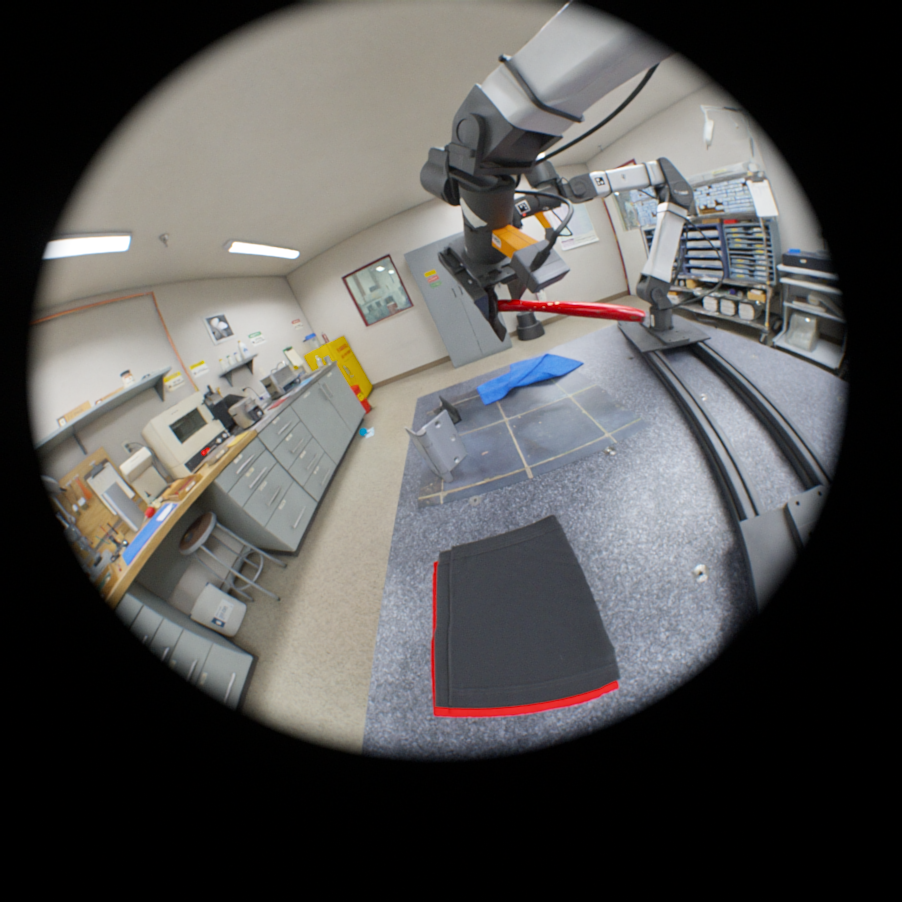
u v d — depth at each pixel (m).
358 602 0.799
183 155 0.415
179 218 0.781
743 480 0.111
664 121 0.830
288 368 2.150
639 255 2.584
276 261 2.526
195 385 1.407
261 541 1.118
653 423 0.293
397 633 0.163
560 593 0.152
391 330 3.624
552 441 0.377
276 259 2.468
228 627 0.508
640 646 0.062
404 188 2.208
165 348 1.196
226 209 1.059
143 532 0.411
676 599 0.081
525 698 0.058
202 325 1.636
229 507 0.967
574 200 0.393
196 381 1.453
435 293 2.972
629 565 0.146
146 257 0.792
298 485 1.453
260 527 1.019
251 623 0.620
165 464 0.875
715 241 1.013
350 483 1.821
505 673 0.089
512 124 0.101
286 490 1.329
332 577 0.975
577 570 0.166
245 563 1.123
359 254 3.169
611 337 0.610
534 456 0.365
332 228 2.482
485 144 0.128
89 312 0.494
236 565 0.907
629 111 0.927
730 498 0.117
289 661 0.425
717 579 0.066
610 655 0.066
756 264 0.694
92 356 0.529
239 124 0.483
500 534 0.253
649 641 0.061
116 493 0.425
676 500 0.174
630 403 0.360
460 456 0.428
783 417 0.105
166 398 1.122
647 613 0.088
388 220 2.978
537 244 0.193
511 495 0.315
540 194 0.192
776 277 0.548
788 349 0.600
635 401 0.357
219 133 0.455
